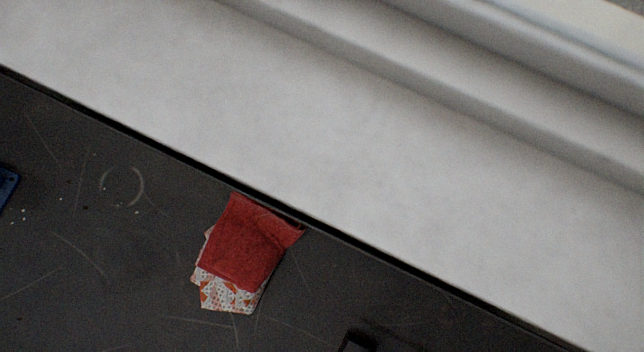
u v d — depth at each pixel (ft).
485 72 1.016
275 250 2.343
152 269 2.438
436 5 0.943
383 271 2.427
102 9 1.186
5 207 2.492
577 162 1.081
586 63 0.895
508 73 1.015
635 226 1.092
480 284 1.075
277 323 2.392
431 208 1.103
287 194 1.110
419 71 1.018
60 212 2.487
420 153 1.123
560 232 1.092
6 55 1.169
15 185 2.486
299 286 2.419
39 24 1.181
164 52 1.167
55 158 2.532
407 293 2.410
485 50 1.023
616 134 0.993
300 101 1.145
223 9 1.183
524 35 0.904
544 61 0.954
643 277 1.075
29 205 2.494
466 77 1.014
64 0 1.190
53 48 1.171
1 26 1.181
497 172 1.114
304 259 2.440
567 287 1.073
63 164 2.527
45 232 2.472
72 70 1.161
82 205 2.492
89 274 2.437
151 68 1.161
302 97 1.146
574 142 0.992
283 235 2.407
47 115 2.569
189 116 1.141
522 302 1.068
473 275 1.078
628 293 1.070
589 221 1.095
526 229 1.093
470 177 1.113
